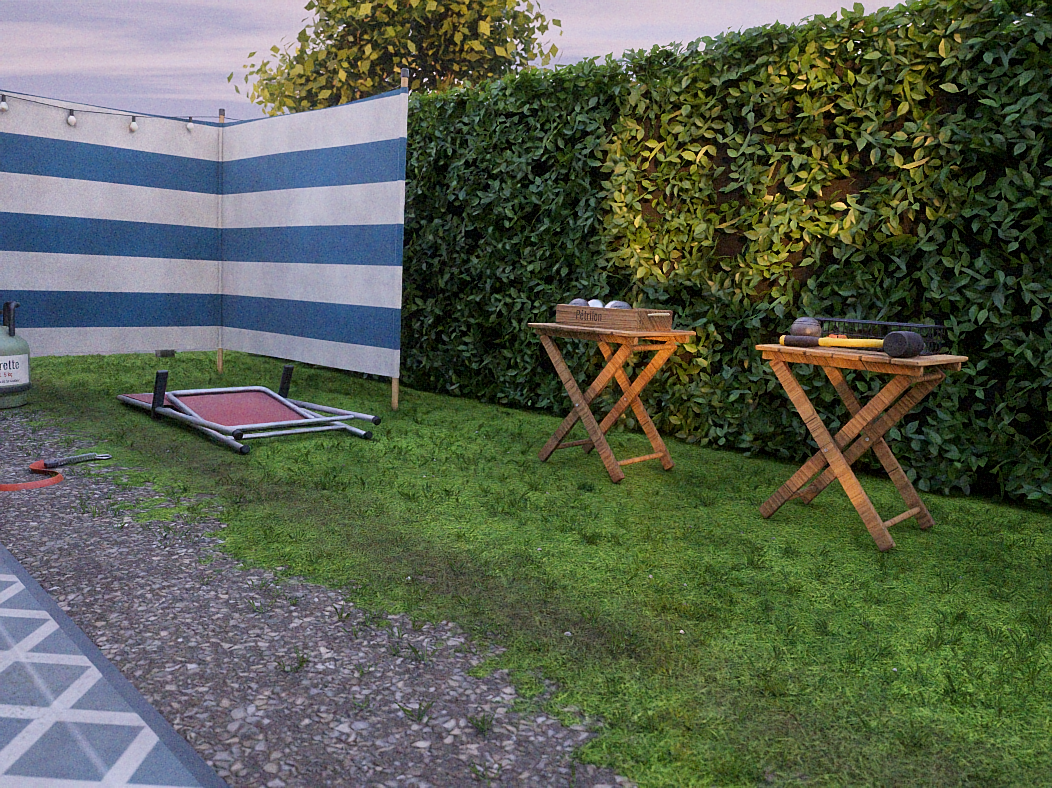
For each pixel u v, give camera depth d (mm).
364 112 3252
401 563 1511
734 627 1288
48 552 1458
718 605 1377
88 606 1237
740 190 2715
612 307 2264
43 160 3394
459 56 18725
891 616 1356
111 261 3659
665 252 2840
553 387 3285
